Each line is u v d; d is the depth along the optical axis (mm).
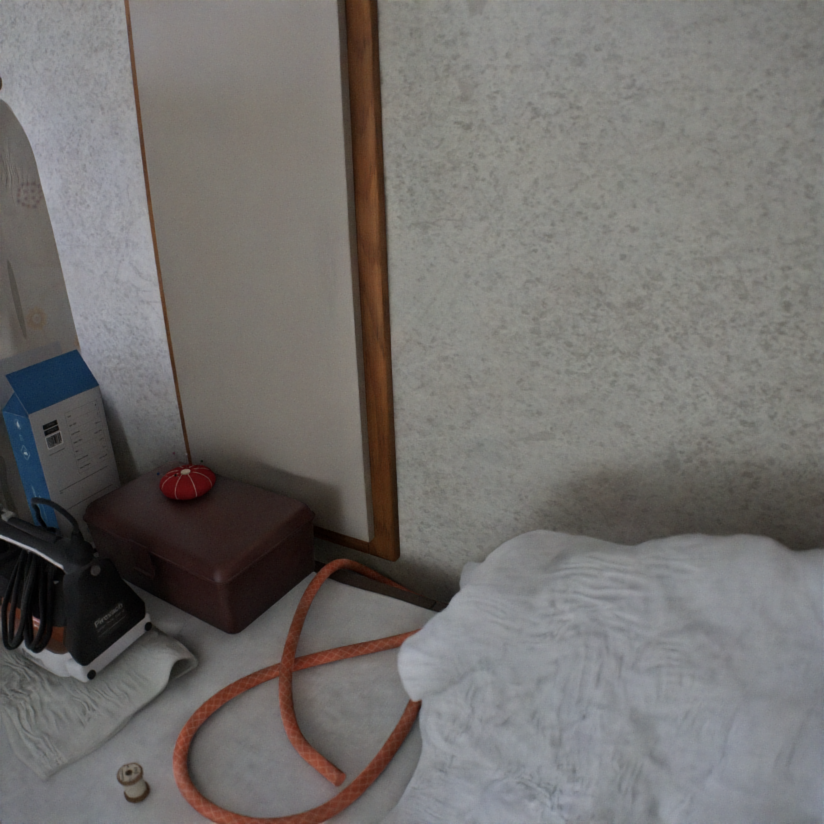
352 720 654
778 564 423
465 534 907
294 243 833
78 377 927
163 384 1128
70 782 571
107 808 547
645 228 648
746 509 695
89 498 959
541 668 460
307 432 940
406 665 487
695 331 659
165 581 810
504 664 476
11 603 685
